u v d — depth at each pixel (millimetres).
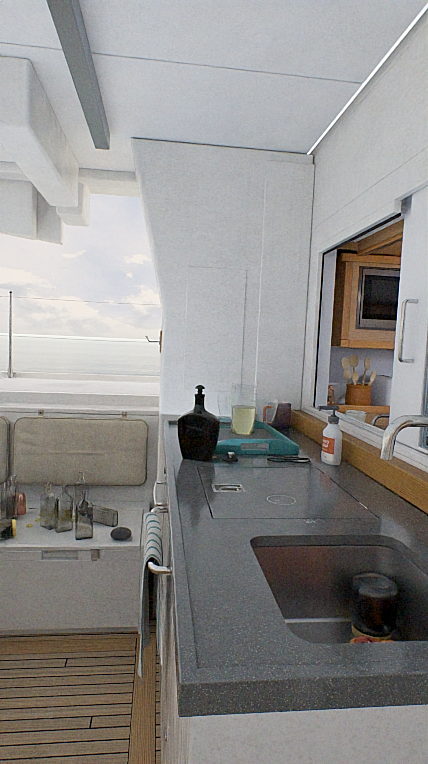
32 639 1983
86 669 1818
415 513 1043
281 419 1987
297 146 2001
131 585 2024
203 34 1297
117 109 1745
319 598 905
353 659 545
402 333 1256
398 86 1341
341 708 508
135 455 2482
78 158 2242
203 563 765
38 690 1701
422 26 1226
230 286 2063
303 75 1474
